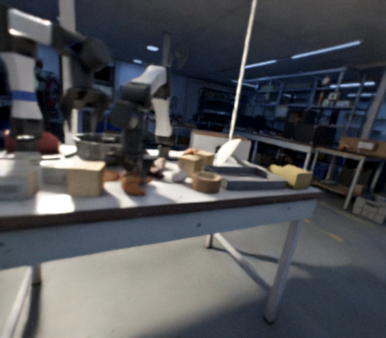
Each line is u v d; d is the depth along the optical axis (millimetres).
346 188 3301
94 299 1096
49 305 1039
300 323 1129
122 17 3307
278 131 9354
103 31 4096
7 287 1109
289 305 1229
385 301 1387
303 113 3921
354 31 2751
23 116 708
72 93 517
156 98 849
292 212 867
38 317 982
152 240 594
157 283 1249
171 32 3603
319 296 1332
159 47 4562
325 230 2246
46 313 1002
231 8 2564
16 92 700
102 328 964
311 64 4241
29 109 721
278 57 4088
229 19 2842
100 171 549
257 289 1311
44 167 575
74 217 468
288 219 868
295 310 1203
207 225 672
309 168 4325
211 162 999
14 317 804
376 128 6801
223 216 693
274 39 3279
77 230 491
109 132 5781
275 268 1530
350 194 2889
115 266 1334
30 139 762
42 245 467
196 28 3286
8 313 988
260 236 1940
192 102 7912
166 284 1251
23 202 473
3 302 1034
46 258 479
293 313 1182
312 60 4000
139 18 3242
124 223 540
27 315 986
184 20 3071
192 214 631
